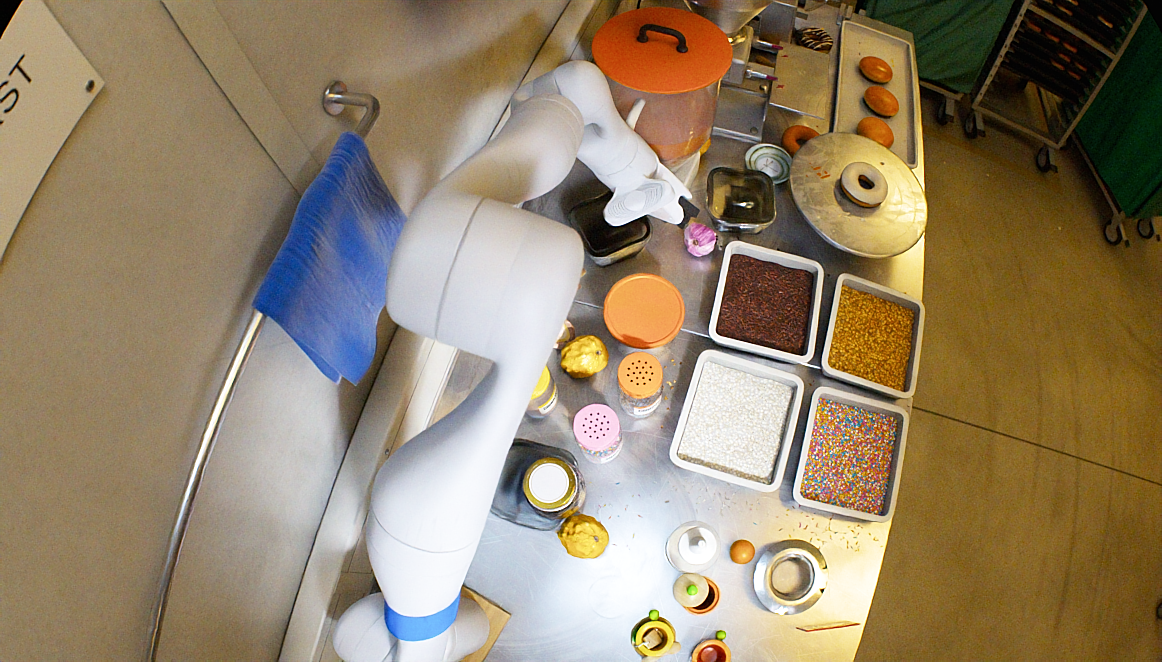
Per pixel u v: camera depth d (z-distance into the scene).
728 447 0.867
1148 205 1.556
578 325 0.980
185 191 0.331
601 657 0.789
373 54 0.486
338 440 0.630
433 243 0.313
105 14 0.204
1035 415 1.690
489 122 0.781
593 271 1.014
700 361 0.897
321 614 0.580
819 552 0.783
